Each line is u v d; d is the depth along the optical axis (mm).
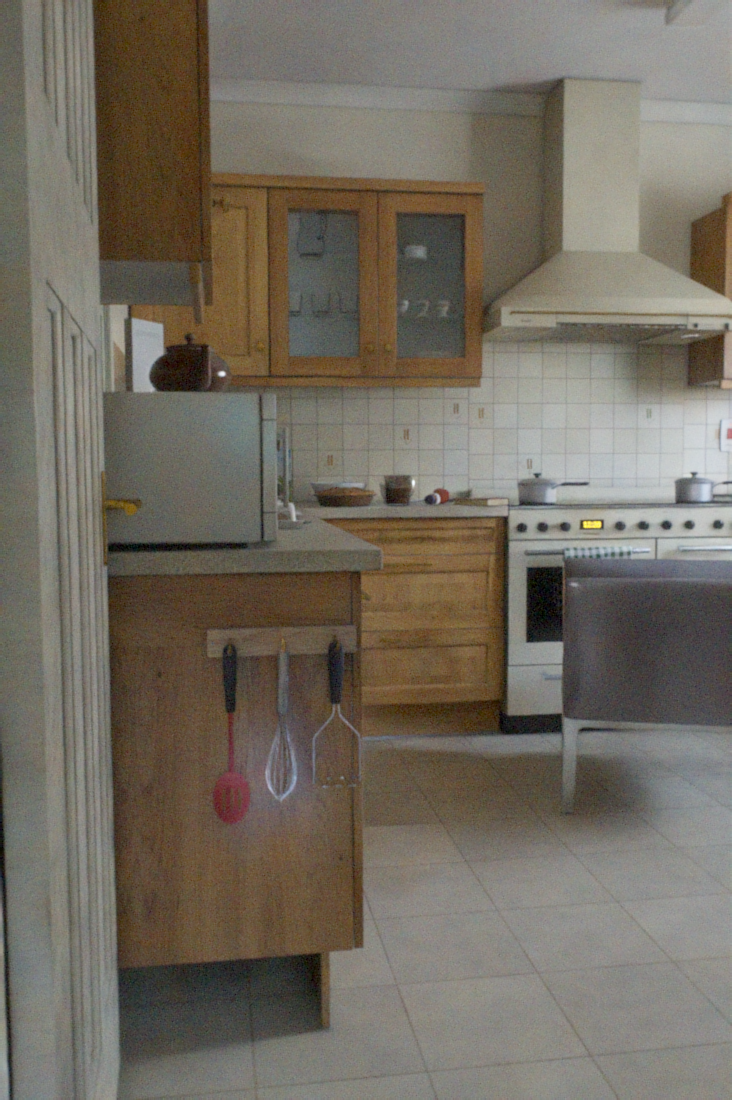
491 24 3585
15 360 883
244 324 3898
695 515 3925
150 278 1906
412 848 2779
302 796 1847
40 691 908
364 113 4215
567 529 3817
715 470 4560
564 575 3645
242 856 1839
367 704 3811
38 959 925
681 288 4045
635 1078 1730
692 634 2918
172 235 1738
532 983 2050
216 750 1817
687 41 3739
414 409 4333
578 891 2492
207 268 1817
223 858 1834
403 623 3808
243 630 1795
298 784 1844
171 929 1829
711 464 4555
